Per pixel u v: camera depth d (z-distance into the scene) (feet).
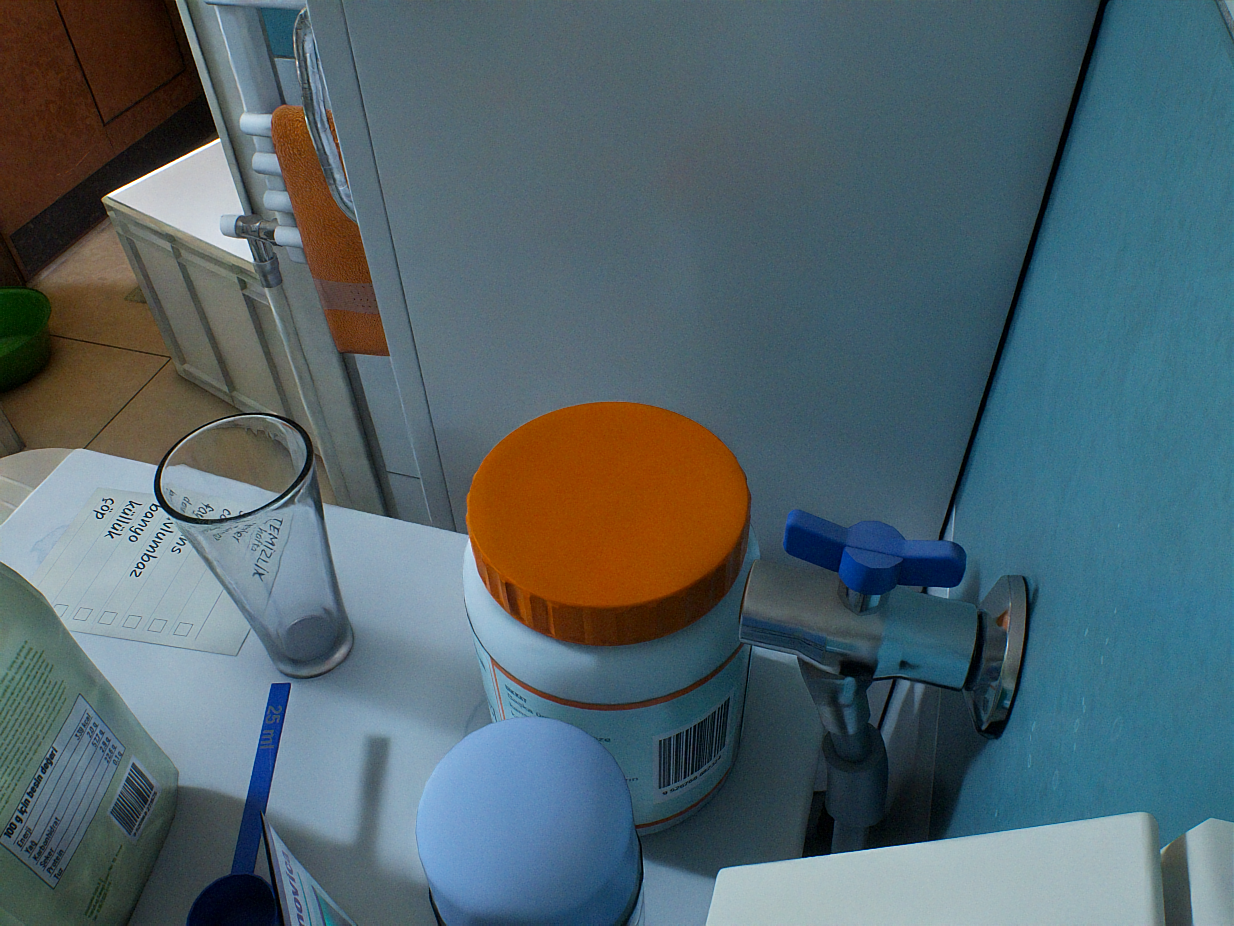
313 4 1.354
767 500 1.776
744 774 1.496
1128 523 0.651
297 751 1.544
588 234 1.486
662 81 1.281
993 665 0.906
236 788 1.500
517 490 1.184
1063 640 0.762
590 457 1.221
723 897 0.525
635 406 1.285
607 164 1.392
